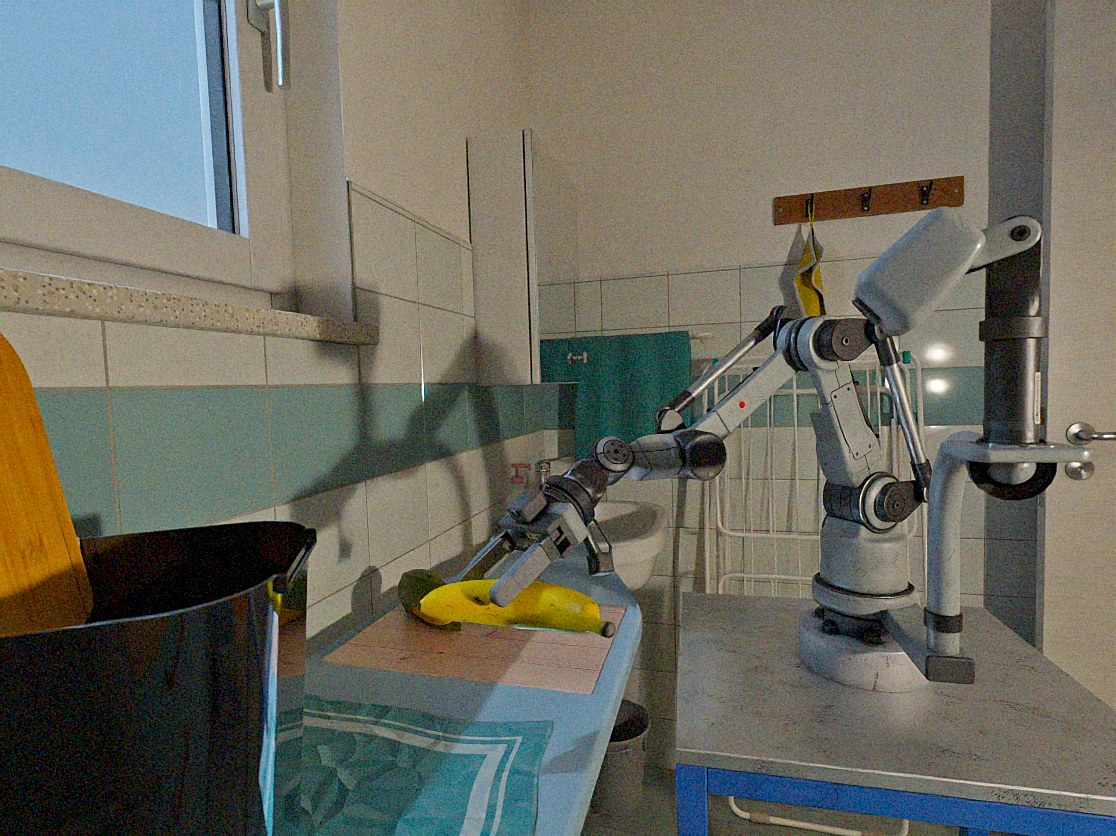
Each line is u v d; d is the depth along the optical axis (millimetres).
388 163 1026
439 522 1179
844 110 1589
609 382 1728
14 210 550
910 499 682
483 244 1342
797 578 1525
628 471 599
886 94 1559
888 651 657
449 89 1265
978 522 1559
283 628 302
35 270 585
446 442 1214
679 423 661
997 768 526
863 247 1598
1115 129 1265
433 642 741
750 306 1684
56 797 241
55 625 341
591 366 1742
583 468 566
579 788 468
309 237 933
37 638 233
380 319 985
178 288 739
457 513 1260
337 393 871
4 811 238
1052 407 1333
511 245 1323
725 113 1674
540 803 452
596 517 1783
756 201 1666
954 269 350
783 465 1687
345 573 883
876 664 658
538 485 1590
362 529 927
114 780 245
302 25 911
